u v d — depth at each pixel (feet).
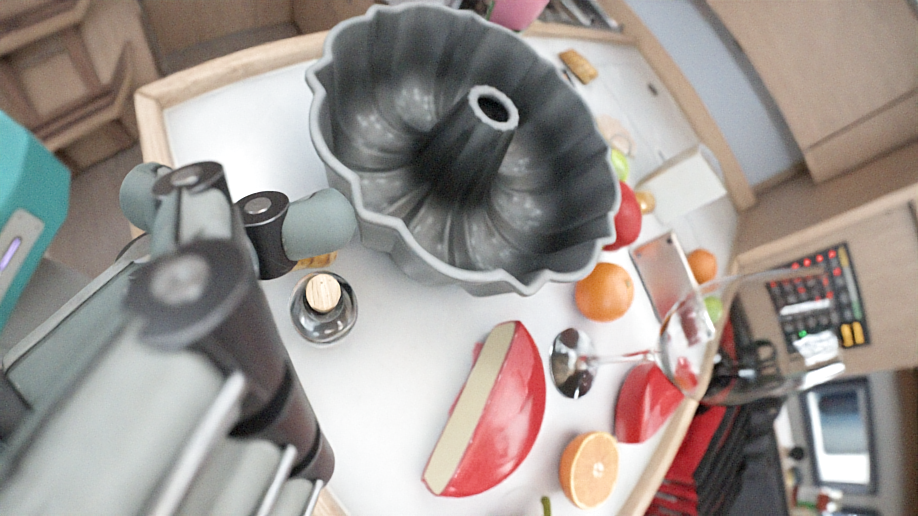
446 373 0.791
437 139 0.763
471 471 0.587
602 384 0.981
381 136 0.909
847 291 1.122
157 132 0.593
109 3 1.701
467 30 0.864
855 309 1.090
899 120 0.797
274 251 0.225
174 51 3.406
